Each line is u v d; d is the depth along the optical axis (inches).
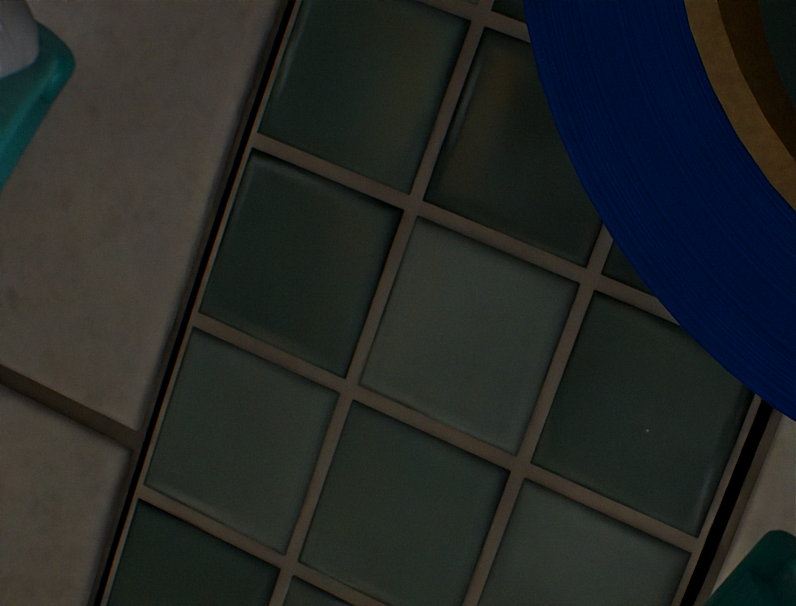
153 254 9.57
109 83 9.55
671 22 6.65
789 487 8.71
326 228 9.26
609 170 6.78
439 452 9.20
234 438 9.54
